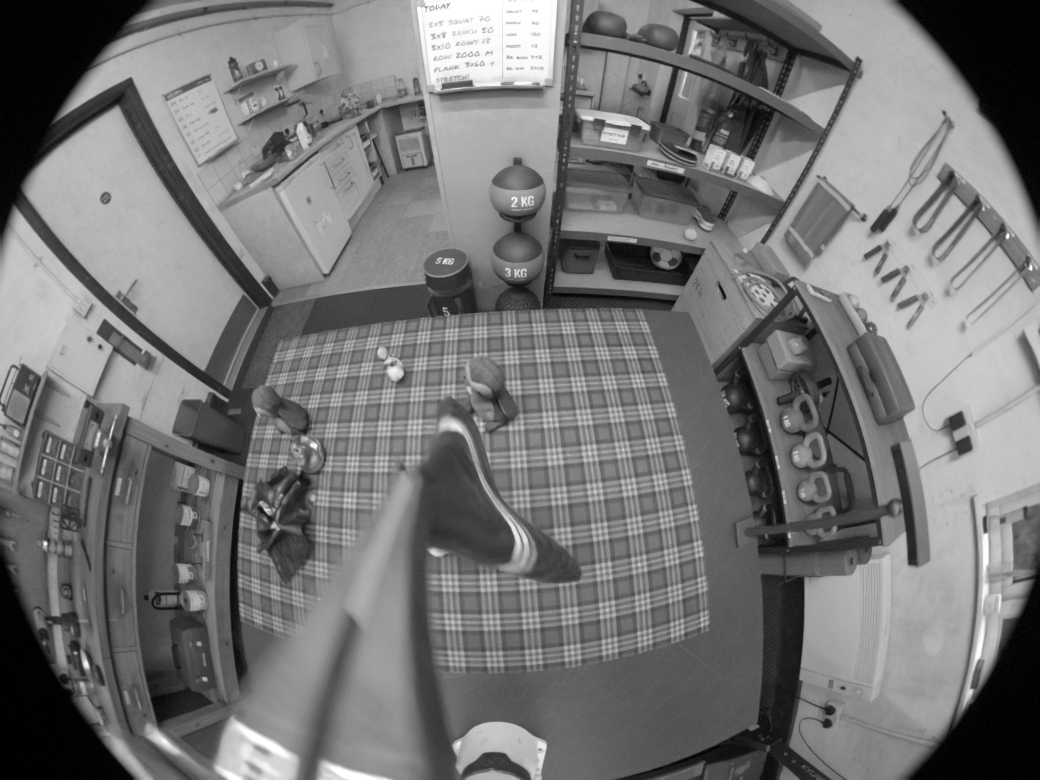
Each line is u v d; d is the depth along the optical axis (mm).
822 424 859
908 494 140
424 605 66
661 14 999
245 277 1434
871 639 307
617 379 658
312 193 1397
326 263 1750
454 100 626
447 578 473
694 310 1369
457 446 164
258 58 615
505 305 1288
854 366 529
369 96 2022
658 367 675
